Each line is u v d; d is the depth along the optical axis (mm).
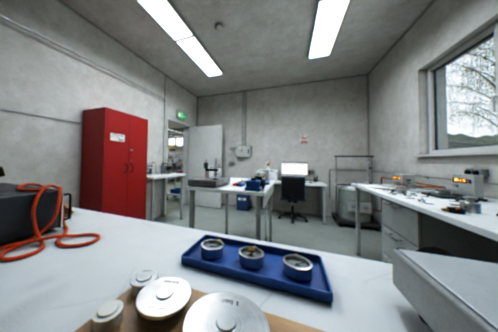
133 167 2468
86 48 2333
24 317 297
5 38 1668
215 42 2745
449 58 1899
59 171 2062
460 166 1678
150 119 3409
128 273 416
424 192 1539
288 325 272
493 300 214
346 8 2055
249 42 2734
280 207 4191
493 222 824
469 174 1393
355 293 363
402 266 315
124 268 434
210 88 4493
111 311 268
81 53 2277
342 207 3353
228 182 2052
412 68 2338
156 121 3563
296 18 2263
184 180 4769
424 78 2212
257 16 2241
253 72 3653
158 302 283
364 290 372
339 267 452
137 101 3117
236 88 4469
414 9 2106
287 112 4206
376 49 2856
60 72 2069
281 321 279
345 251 2335
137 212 2592
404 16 2208
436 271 271
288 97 4209
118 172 2302
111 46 2660
